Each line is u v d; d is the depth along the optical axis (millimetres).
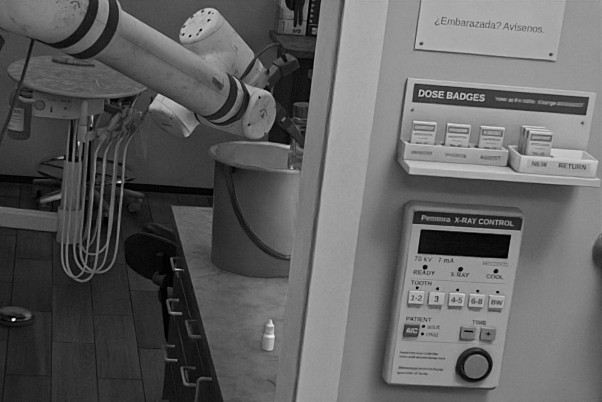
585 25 1976
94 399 4726
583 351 2120
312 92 2050
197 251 3482
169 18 6967
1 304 5464
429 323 2030
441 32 1944
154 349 5198
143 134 7111
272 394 2699
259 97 2813
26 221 5709
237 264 3344
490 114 1985
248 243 3320
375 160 1984
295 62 3056
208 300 3156
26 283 5716
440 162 1956
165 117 2893
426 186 2007
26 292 5618
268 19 7045
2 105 6960
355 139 1959
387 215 2010
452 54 1958
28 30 2374
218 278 3306
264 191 3276
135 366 5028
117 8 2461
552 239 2061
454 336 2042
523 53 1971
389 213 2010
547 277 2077
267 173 3262
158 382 4916
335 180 1972
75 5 2364
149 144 7130
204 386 3115
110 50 2491
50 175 6519
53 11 2346
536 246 2060
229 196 3310
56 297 5601
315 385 2056
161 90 2646
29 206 6725
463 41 1953
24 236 6286
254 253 3326
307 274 2016
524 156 1942
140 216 6770
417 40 1942
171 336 3857
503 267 2024
